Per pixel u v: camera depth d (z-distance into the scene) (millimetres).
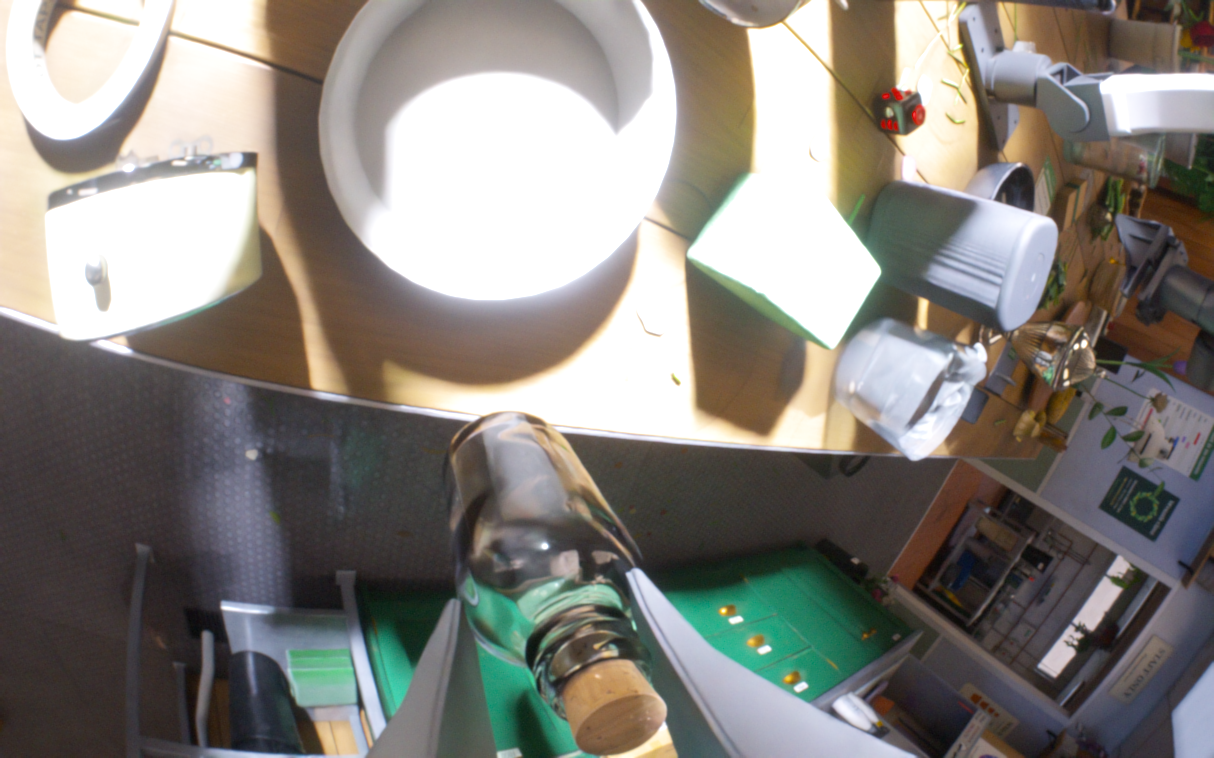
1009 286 363
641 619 79
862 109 389
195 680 701
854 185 422
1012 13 476
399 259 187
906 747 1571
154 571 620
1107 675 2879
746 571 2189
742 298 369
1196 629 2514
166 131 109
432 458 1163
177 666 656
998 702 3379
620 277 314
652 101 242
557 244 259
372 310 219
